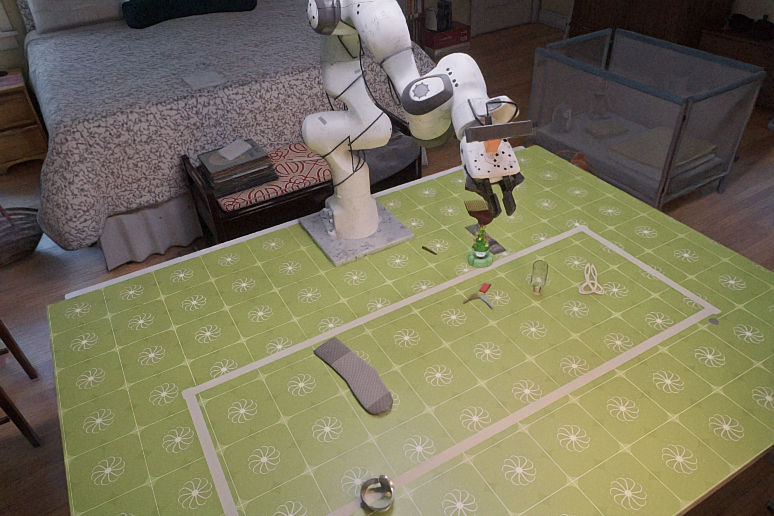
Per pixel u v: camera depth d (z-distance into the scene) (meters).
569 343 1.397
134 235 2.932
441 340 1.425
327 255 1.715
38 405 2.281
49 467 2.050
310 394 1.307
